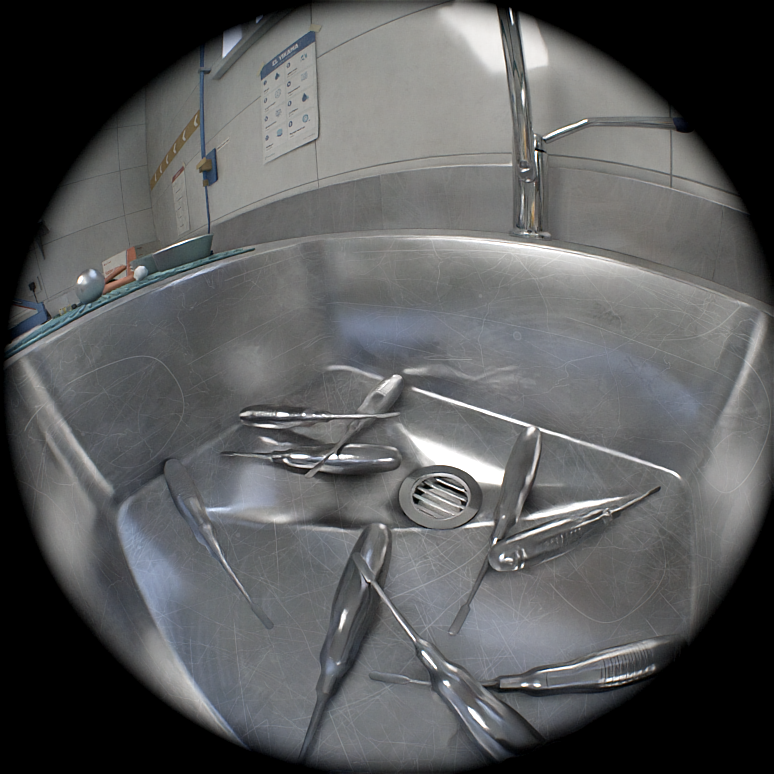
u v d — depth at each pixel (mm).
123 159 857
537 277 230
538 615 138
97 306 201
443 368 339
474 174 328
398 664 122
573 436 276
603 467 240
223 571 172
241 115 493
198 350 266
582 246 265
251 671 109
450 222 387
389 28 239
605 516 174
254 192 606
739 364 130
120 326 185
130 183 970
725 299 127
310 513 227
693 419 181
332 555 194
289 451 264
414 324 334
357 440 305
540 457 240
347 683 111
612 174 233
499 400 314
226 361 299
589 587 146
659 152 177
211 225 802
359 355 412
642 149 189
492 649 125
